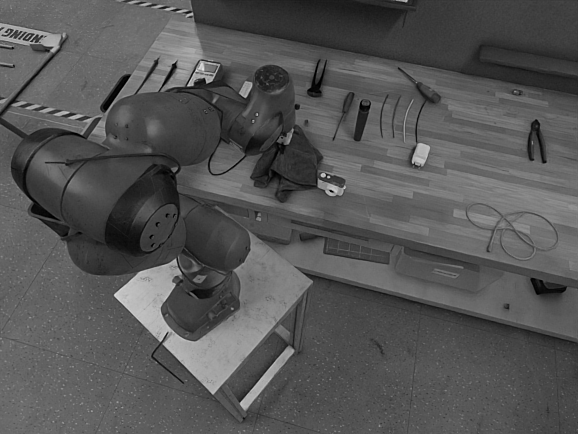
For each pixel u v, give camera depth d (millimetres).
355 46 1511
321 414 1723
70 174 479
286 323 1917
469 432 1700
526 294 1781
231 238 788
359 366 1825
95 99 2632
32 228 2146
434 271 1704
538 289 1767
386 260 1848
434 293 1775
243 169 1245
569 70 1323
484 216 1177
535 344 1891
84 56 2841
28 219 2173
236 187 1211
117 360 1817
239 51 1524
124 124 513
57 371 1789
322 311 1950
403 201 1198
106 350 1838
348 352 1856
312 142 1306
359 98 1411
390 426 1706
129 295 1122
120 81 2063
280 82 792
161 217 492
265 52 1524
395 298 1991
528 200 1208
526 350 1876
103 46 2899
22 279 2001
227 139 845
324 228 1297
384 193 1211
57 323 1896
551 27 1277
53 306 1936
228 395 1151
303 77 1459
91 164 487
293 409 1731
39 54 2842
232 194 1198
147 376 1786
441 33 1385
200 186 1210
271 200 1190
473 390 1784
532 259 1110
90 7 3127
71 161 480
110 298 1962
